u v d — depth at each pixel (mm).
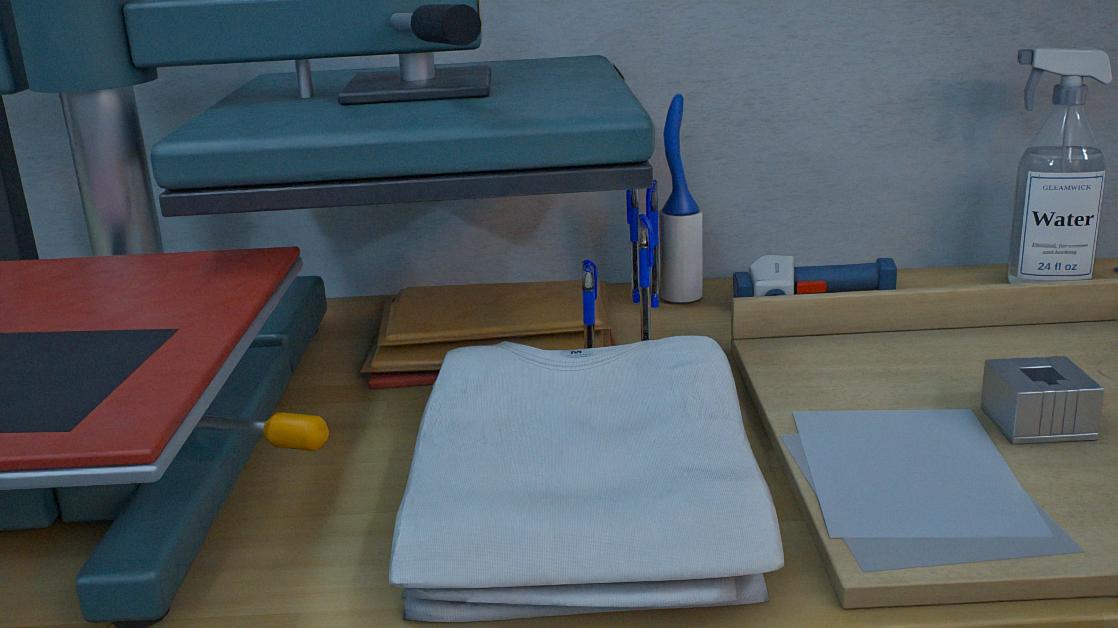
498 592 703
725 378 884
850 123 1295
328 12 995
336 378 1101
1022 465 831
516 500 743
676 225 1219
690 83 1276
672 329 1182
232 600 747
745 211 1331
